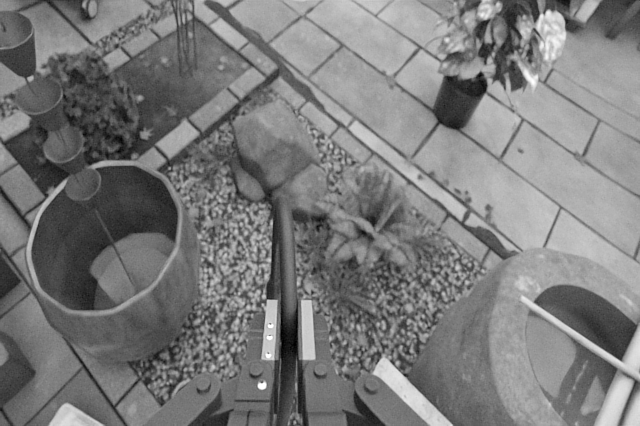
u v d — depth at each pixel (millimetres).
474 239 1576
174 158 1585
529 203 1689
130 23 1978
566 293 889
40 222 995
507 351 776
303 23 2112
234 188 1578
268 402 134
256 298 1368
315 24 2115
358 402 139
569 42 2275
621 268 1580
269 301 183
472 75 1566
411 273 1479
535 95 2026
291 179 1495
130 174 1129
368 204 1529
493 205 1664
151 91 1735
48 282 1059
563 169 1803
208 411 134
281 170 1478
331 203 1592
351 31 2121
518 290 842
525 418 723
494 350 783
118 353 1006
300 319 173
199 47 1894
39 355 1213
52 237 1083
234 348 1289
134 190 1199
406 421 130
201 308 1333
